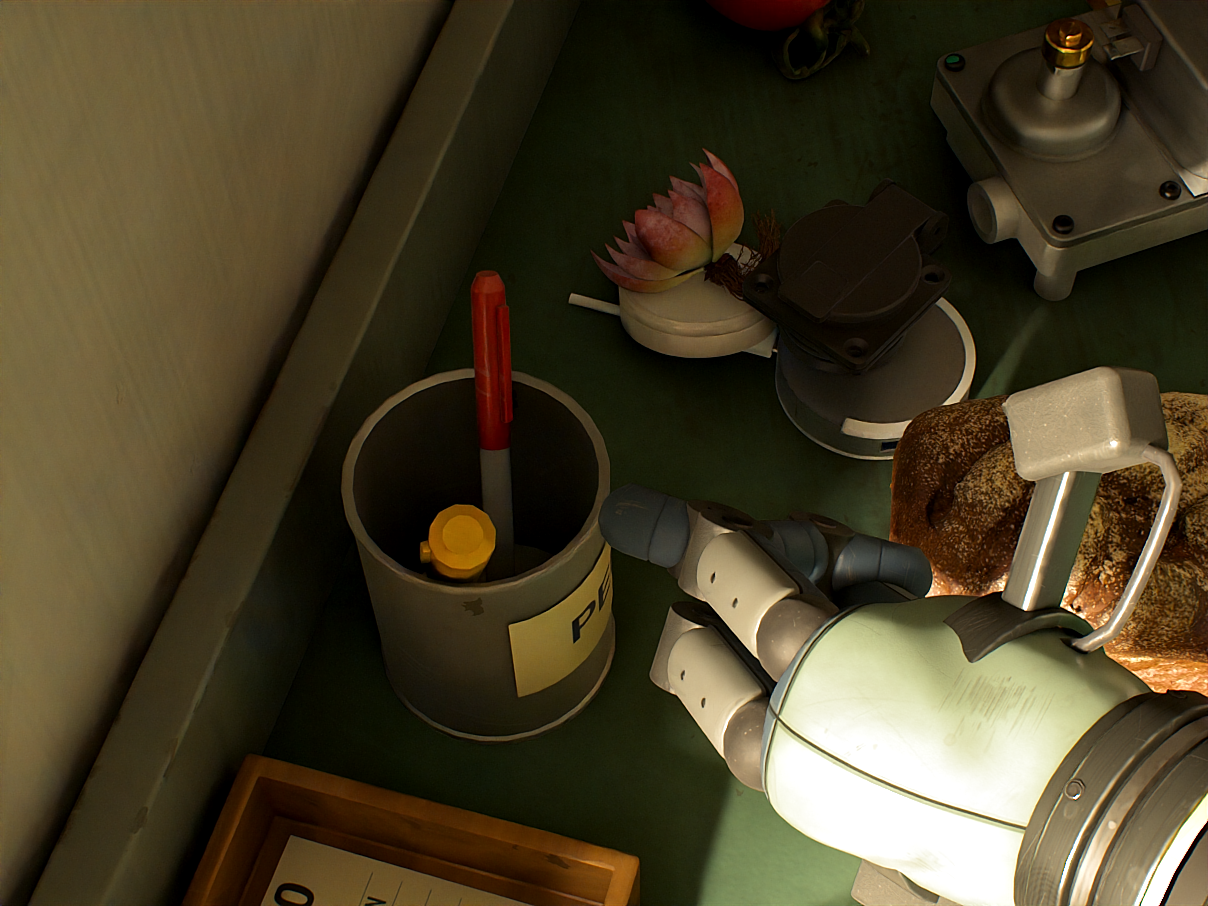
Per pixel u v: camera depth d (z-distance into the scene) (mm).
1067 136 654
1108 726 358
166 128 482
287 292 592
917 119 727
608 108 732
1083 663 374
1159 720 353
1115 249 658
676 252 626
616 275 649
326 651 609
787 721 375
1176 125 651
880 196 635
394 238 609
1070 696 365
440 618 527
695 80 739
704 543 431
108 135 452
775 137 723
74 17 424
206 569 545
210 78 501
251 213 549
